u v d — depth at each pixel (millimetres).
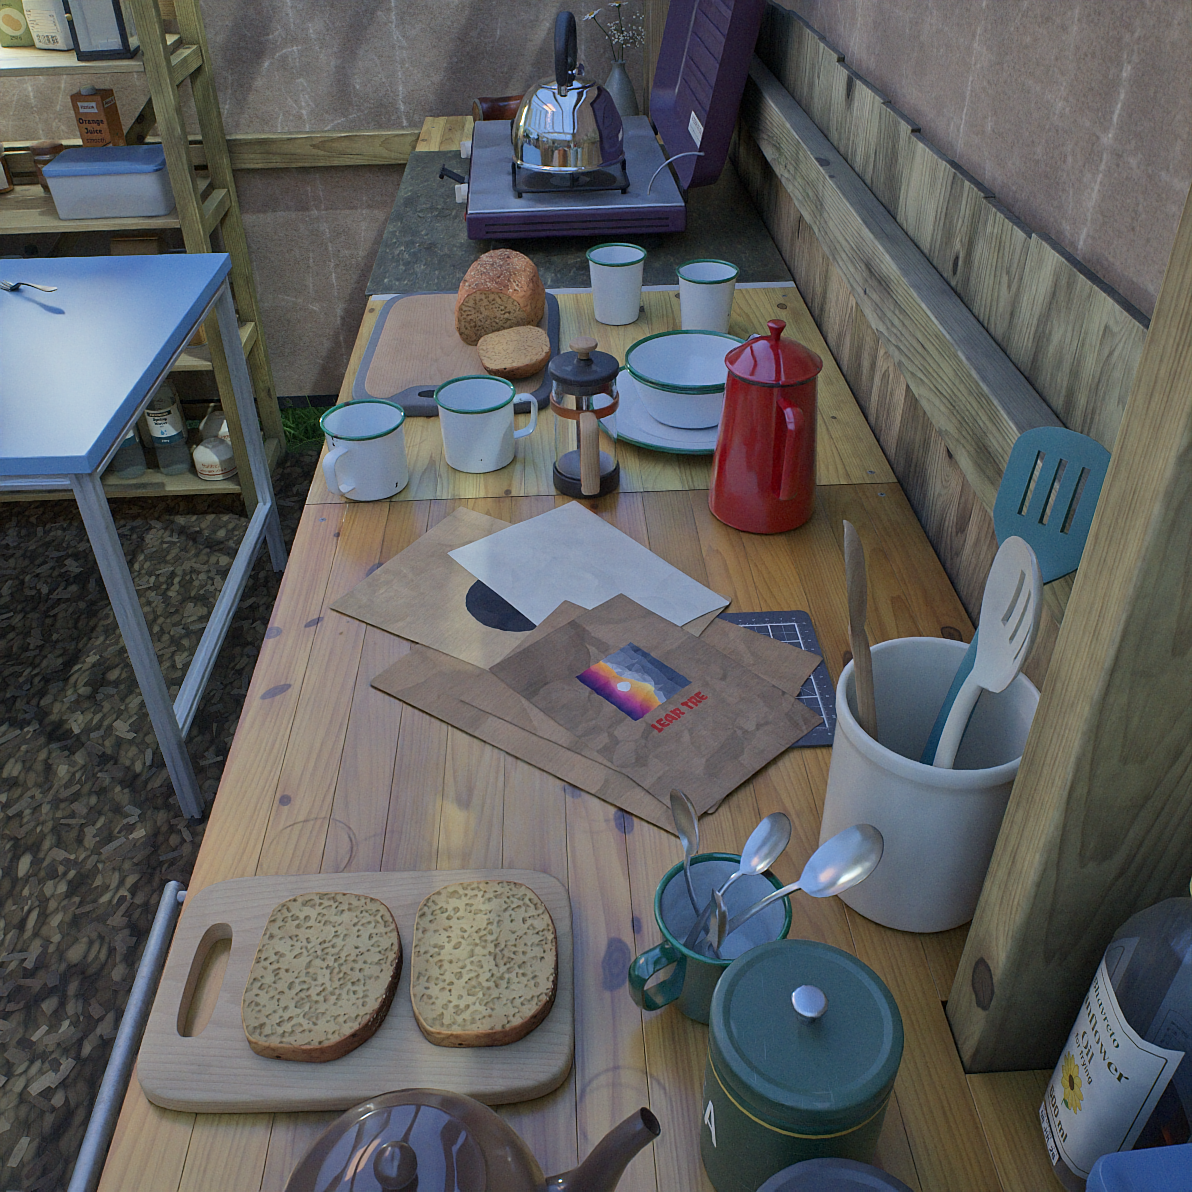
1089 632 500
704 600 1063
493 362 1404
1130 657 484
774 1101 532
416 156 2342
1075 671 515
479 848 827
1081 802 538
